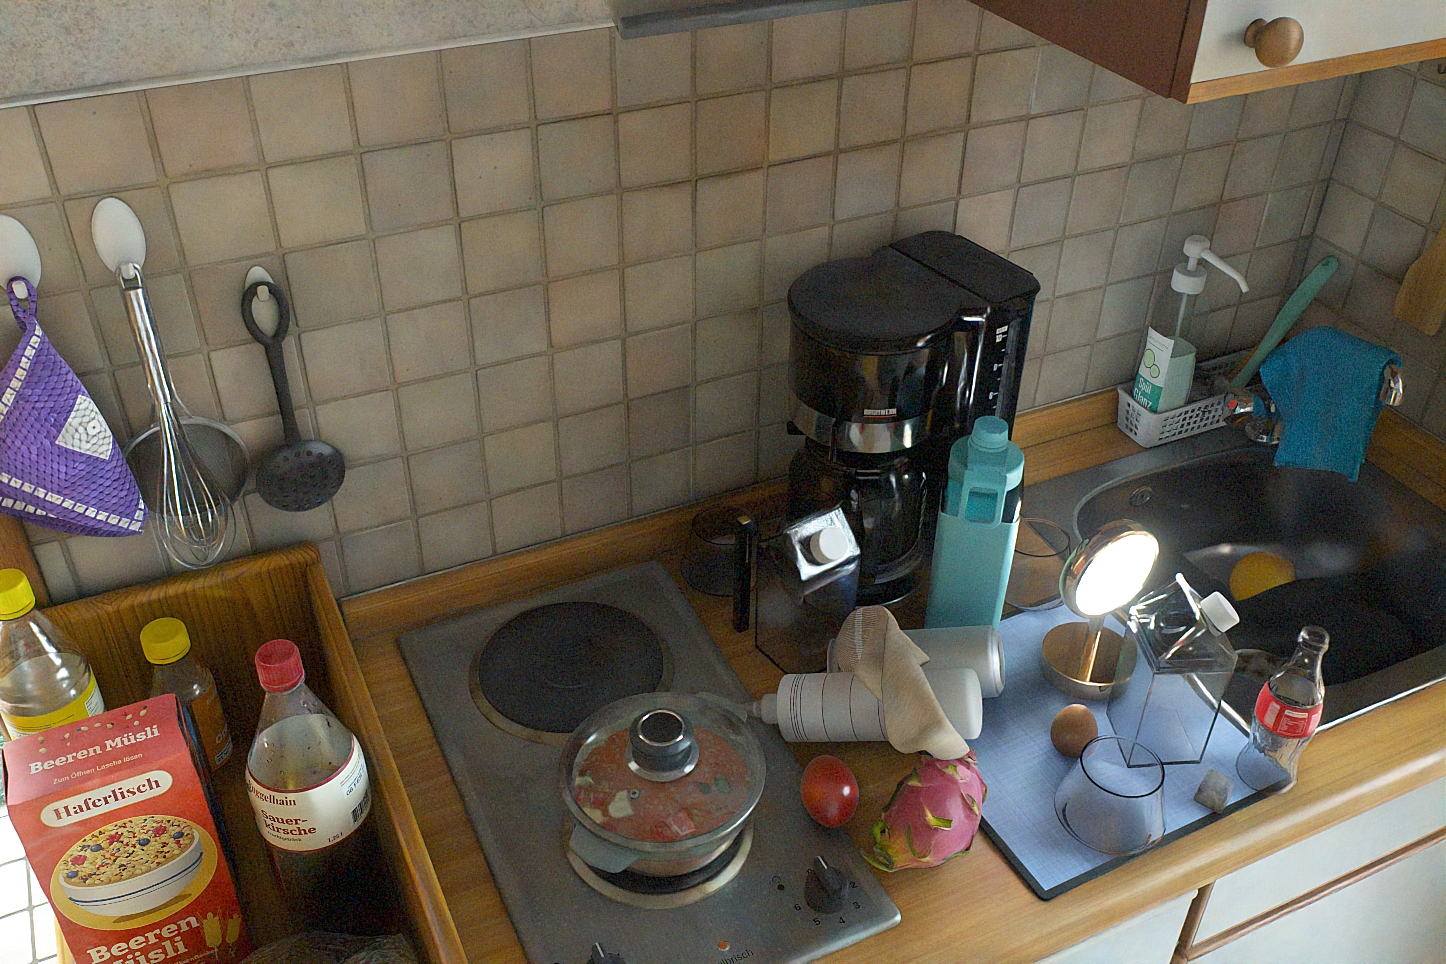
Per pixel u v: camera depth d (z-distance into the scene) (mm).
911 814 1098
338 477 1238
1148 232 1556
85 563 1194
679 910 1090
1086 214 1496
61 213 1026
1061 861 1134
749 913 1088
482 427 1300
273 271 1123
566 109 1158
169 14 987
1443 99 1480
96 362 1099
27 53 961
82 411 1071
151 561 1222
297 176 1088
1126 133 1456
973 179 1398
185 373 1138
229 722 1307
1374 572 1587
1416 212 1545
